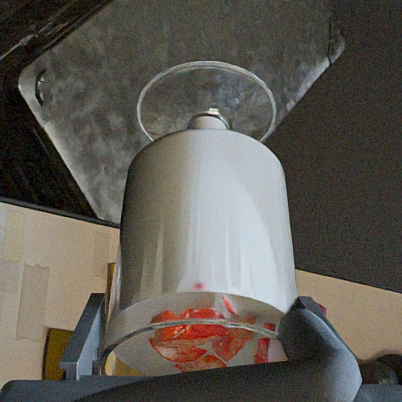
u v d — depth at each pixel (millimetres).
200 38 1496
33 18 1530
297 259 2312
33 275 540
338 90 2474
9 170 1379
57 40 1272
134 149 1373
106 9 1330
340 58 2484
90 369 240
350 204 2518
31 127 1239
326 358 78
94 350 251
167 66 1432
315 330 85
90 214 1312
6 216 525
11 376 527
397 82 2737
